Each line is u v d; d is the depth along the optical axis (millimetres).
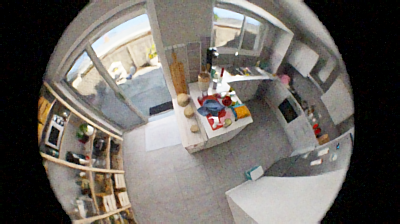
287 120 1537
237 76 1396
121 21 416
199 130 1068
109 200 607
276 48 1074
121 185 1109
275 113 1965
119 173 1311
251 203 601
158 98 2367
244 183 1248
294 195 266
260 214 358
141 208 1016
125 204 881
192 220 965
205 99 1061
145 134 1836
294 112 1271
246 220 471
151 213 988
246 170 1407
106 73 696
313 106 864
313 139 751
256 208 472
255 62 1669
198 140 1009
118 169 1355
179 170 1484
